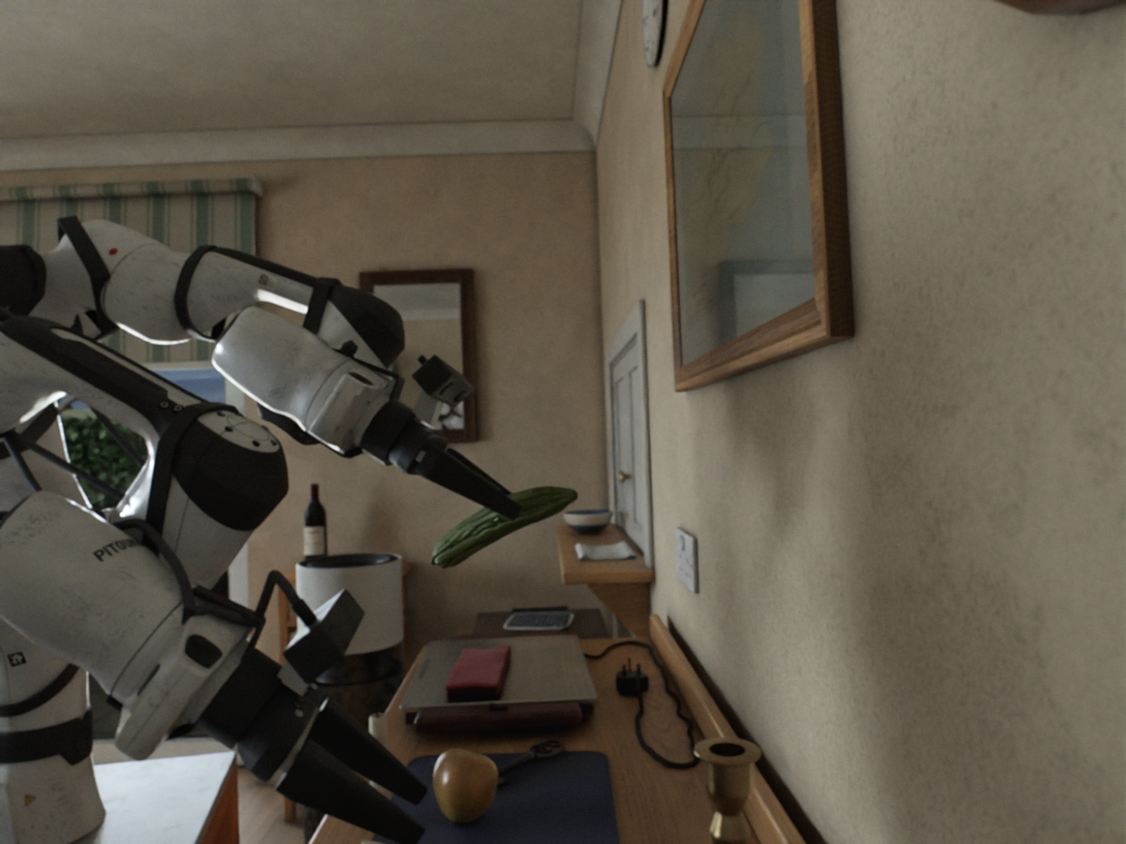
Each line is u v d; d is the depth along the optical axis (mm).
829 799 627
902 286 476
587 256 2845
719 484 1002
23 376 566
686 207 1103
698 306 1043
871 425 528
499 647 1241
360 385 680
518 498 725
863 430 542
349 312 826
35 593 470
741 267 814
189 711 495
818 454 634
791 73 632
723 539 988
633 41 1703
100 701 3696
